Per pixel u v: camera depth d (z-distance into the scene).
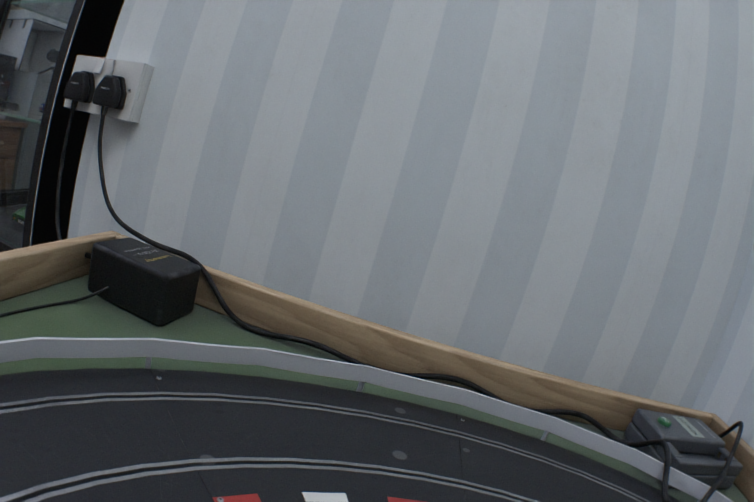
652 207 0.504
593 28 0.487
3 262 0.348
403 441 0.344
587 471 0.338
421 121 0.547
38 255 0.398
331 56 0.555
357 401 0.393
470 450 0.349
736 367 0.443
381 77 0.548
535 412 0.391
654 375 0.528
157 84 0.602
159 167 0.616
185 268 0.459
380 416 0.377
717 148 0.471
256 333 0.492
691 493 0.282
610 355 0.539
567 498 0.293
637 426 0.414
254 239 0.604
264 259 0.605
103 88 0.559
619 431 0.451
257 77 0.575
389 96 0.550
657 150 0.493
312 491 0.258
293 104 0.572
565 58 0.502
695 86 0.466
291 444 0.303
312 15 0.552
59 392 0.263
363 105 0.557
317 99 0.566
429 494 0.280
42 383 0.263
